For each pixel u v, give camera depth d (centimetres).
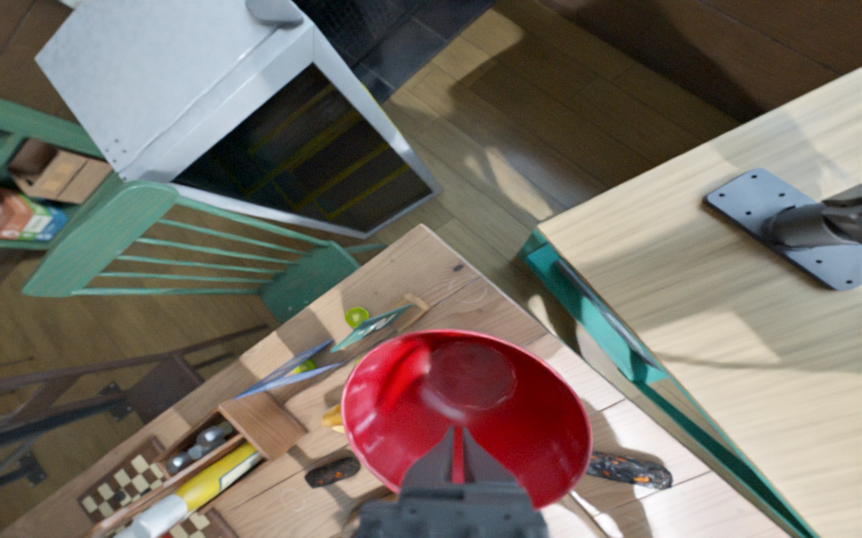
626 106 103.8
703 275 33.4
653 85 101.5
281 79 43.5
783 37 70.2
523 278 114.1
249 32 41.2
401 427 39.2
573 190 108.8
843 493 30.7
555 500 27.7
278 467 54.5
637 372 91.6
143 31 46.5
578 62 107.5
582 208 36.5
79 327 184.4
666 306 34.4
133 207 45.4
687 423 66.5
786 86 78.0
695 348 33.8
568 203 109.4
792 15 66.0
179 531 59.7
